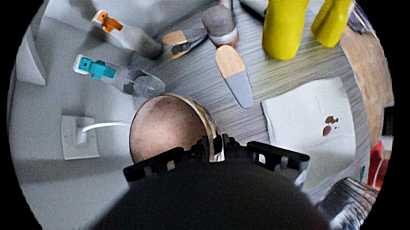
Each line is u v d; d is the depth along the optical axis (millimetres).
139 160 195
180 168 61
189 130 228
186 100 145
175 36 240
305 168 54
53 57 108
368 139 82
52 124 109
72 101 165
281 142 176
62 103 139
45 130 91
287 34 130
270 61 207
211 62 253
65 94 148
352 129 109
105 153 214
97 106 228
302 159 57
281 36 140
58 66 127
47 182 61
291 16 98
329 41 129
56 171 91
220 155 146
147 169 75
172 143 237
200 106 149
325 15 88
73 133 149
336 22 75
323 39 140
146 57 303
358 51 418
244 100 209
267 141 202
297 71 185
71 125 149
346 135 117
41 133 80
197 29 250
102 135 222
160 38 322
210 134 133
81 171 144
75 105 171
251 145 99
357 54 443
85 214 103
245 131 219
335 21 75
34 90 67
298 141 164
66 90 151
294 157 62
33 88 63
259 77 215
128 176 69
